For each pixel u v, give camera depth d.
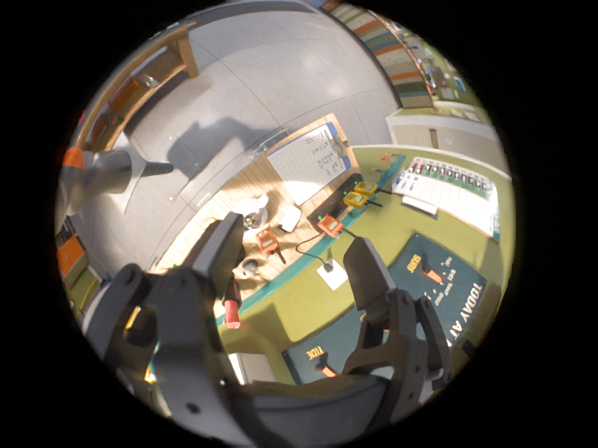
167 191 0.956
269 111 1.020
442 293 0.154
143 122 0.533
